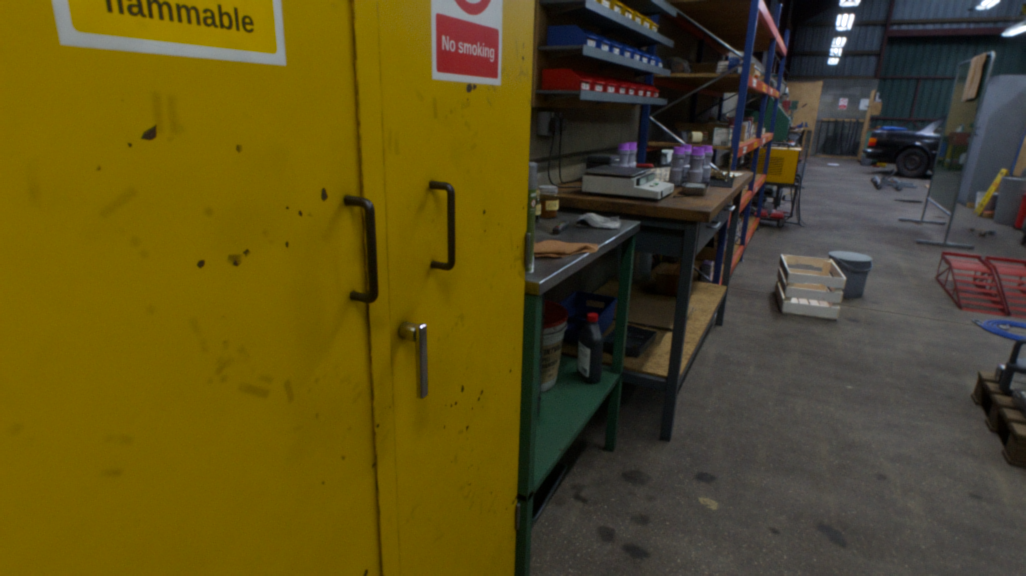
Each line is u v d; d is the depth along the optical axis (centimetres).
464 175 90.6
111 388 47.2
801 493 191.6
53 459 44.1
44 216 41.1
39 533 44.1
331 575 76.9
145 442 50.6
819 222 674.8
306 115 60.7
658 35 282.3
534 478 143.6
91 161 43.2
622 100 247.6
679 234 201.7
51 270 42.0
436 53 79.0
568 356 234.3
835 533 173.8
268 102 56.2
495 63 93.5
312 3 59.0
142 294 48.2
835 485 196.3
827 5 1660.7
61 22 40.1
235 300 56.5
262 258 58.6
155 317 49.5
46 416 43.2
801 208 771.0
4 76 37.8
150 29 45.4
